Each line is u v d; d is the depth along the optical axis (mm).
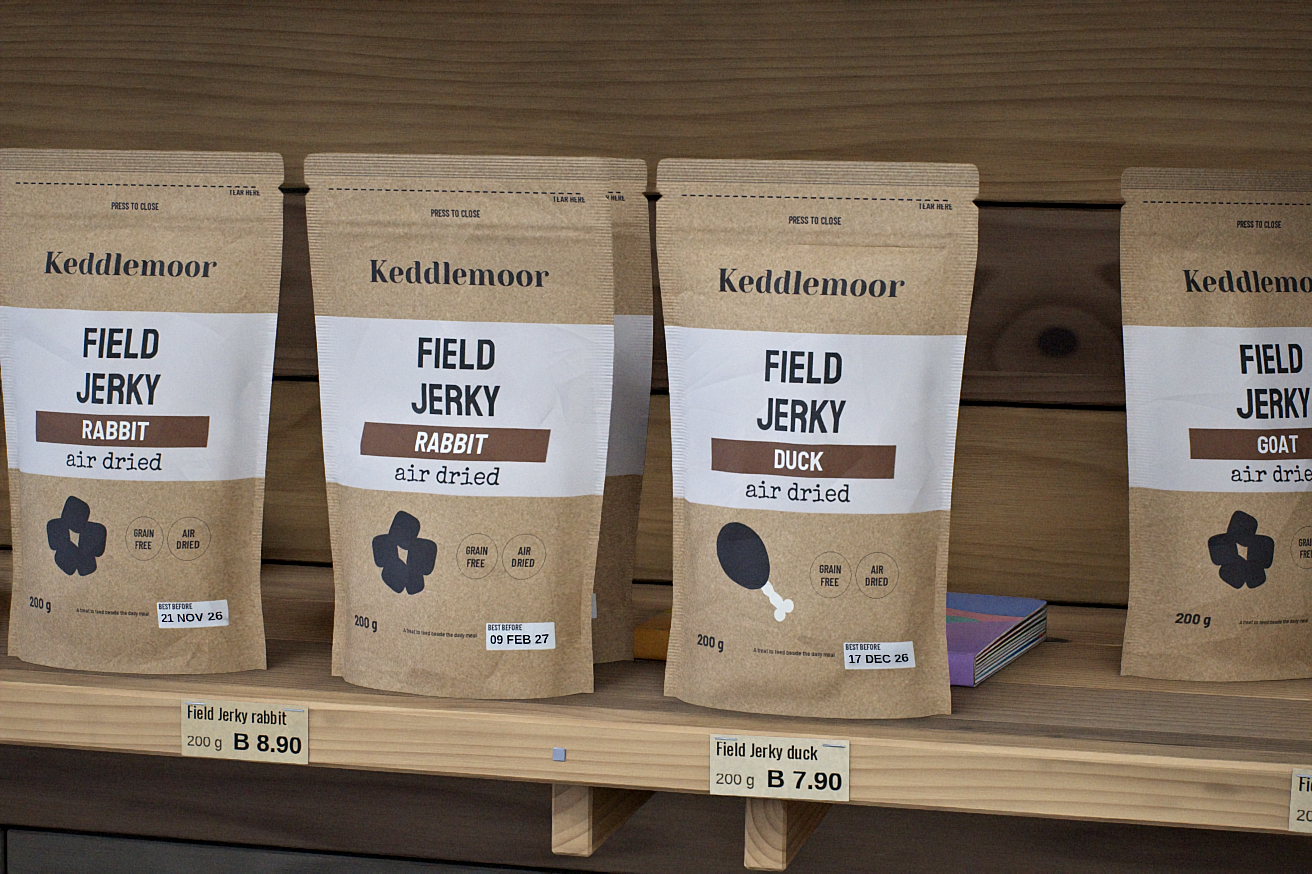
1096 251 1534
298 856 1679
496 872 1650
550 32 1594
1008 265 1546
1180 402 1321
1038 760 1166
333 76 1628
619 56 1586
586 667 1276
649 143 1587
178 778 1692
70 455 1300
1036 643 1422
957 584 1569
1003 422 1554
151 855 1702
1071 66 1527
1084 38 1524
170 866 1700
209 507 1297
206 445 1296
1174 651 1331
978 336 1554
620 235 1331
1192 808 1153
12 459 1334
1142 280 1324
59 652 1315
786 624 1219
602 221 1240
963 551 1566
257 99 1640
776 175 1233
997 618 1391
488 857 1650
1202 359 1322
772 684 1227
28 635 1325
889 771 1182
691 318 1242
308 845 1676
